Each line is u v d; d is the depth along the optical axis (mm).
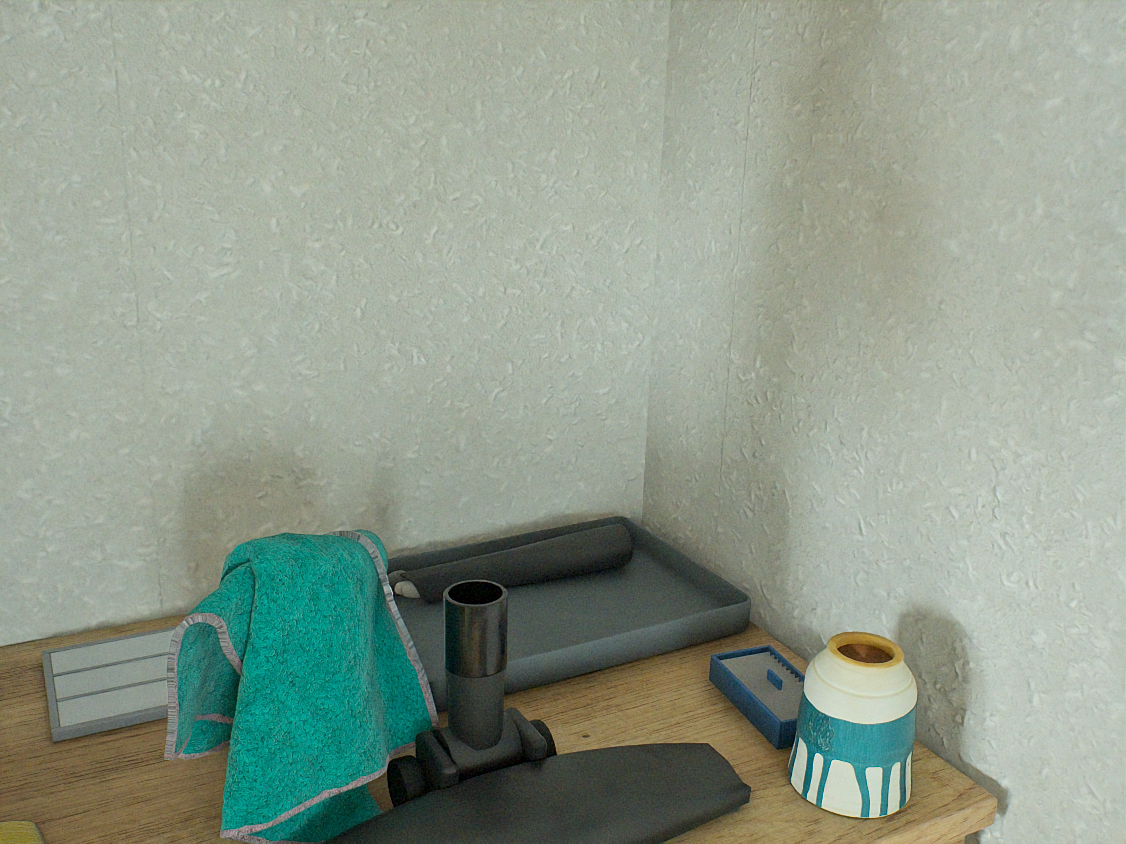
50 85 779
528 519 1068
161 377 871
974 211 705
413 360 966
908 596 798
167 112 818
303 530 964
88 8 776
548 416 1045
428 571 946
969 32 693
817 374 860
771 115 874
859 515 835
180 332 868
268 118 852
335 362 933
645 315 1063
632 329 1061
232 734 596
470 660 657
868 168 785
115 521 886
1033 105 657
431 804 639
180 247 850
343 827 661
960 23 698
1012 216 679
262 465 930
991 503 720
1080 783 682
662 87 1001
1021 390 688
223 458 912
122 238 829
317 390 933
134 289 843
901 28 742
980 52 687
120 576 901
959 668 761
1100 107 618
